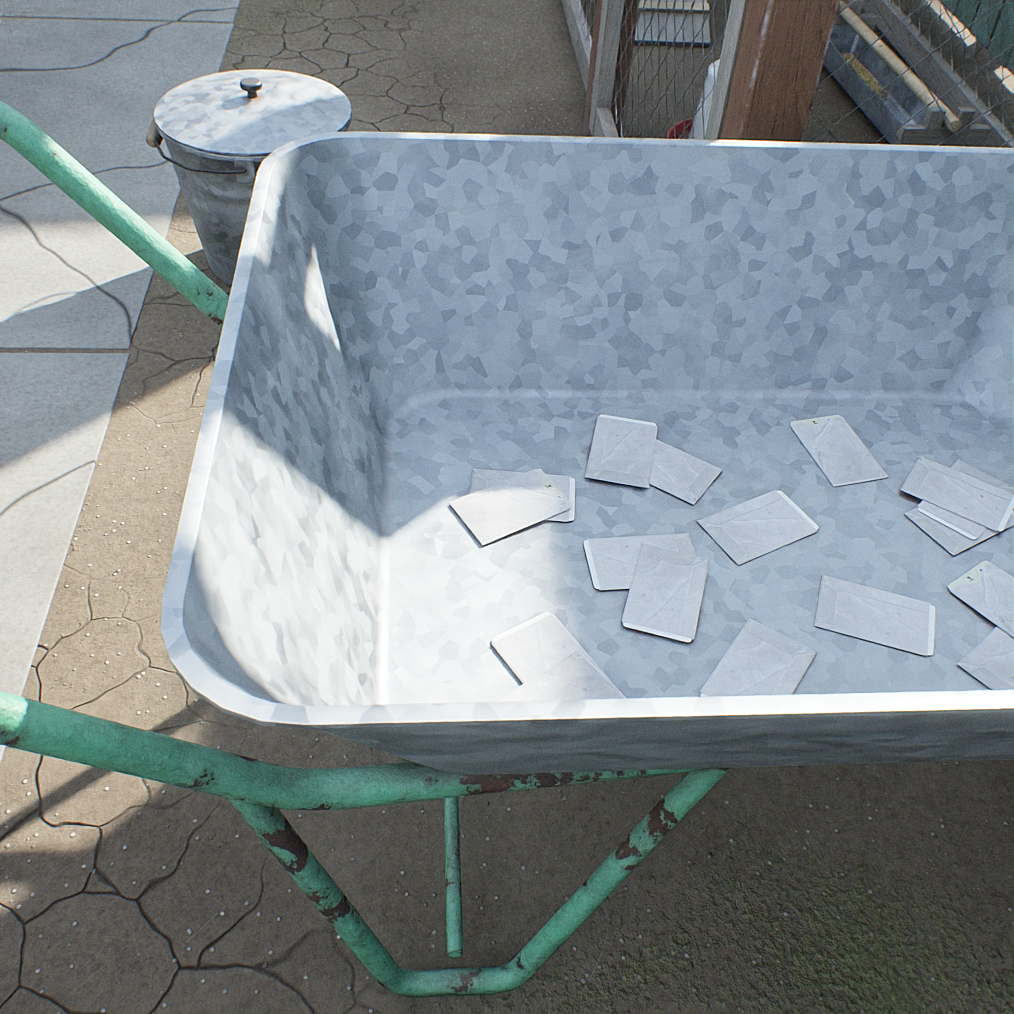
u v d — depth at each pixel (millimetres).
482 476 921
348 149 908
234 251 1587
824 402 1027
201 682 497
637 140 930
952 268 994
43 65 2204
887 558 880
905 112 2219
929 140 1997
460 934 883
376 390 955
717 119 1151
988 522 909
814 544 887
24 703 575
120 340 1542
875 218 969
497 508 892
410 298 964
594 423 985
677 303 987
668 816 779
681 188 944
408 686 762
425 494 905
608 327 991
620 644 800
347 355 913
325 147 901
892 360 1026
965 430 1008
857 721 567
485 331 983
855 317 1006
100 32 2343
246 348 702
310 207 898
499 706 496
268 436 696
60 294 1617
